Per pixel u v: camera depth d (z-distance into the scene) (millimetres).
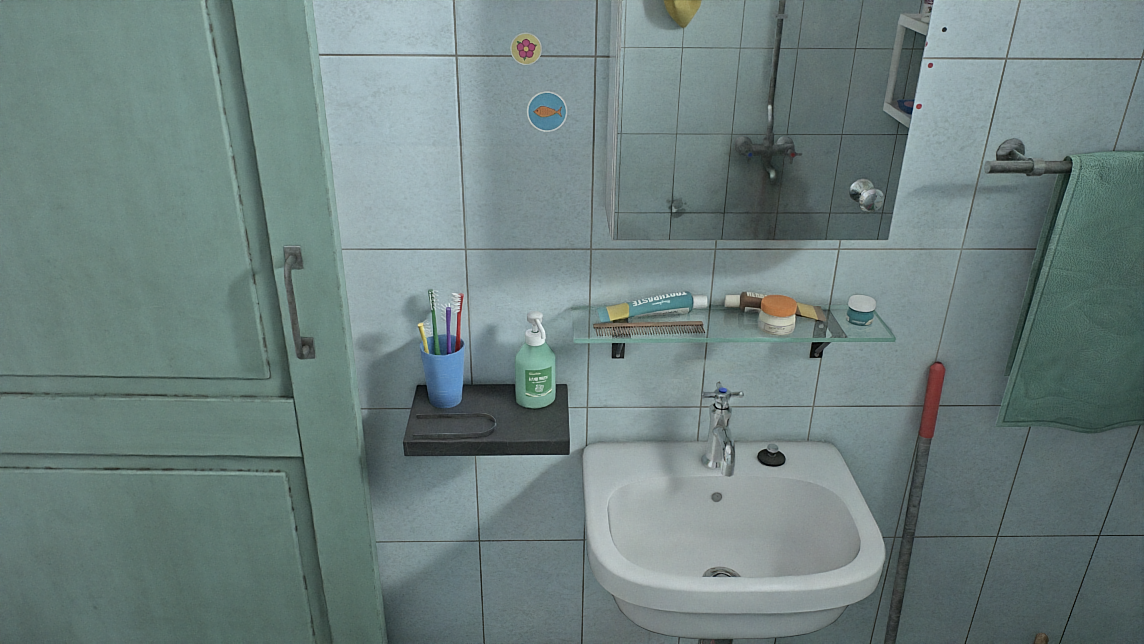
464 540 1667
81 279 1294
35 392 1393
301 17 1118
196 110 1178
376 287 1421
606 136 1317
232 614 1600
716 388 1526
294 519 1506
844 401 1545
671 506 1507
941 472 1623
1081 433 1590
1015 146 1334
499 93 1283
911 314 1469
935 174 1358
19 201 1239
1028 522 1683
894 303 1459
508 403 1454
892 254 1418
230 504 1484
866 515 1395
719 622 1305
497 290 1429
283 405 1388
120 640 1632
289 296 1253
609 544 1329
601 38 1252
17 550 1534
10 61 1150
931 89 1297
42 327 1331
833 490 1454
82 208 1243
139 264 1282
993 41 1268
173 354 1351
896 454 1601
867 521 1382
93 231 1259
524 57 1260
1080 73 1293
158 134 1193
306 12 1116
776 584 1257
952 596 1767
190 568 1550
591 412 1542
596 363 1496
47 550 1533
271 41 1132
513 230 1382
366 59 1256
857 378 1524
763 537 1526
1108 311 1370
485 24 1239
